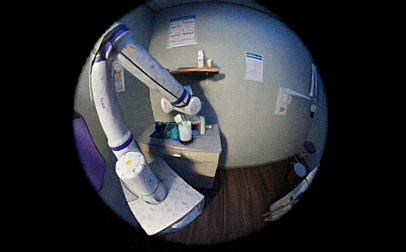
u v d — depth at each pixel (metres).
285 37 0.412
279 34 0.427
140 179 0.227
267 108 0.852
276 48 0.543
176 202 0.320
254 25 0.477
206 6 0.434
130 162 0.253
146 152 0.748
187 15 0.508
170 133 0.760
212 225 0.466
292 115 0.821
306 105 0.703
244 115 0.923
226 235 0.297
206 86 0.851
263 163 1.212
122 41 0.122
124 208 0.278
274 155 1.126
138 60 0.198
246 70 0.733
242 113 0.917
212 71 0.624
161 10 0.451
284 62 0.588
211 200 0.813
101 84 0.176
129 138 0.340
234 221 0.472
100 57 0.124
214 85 0.838
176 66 0.794
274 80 0.713
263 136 1.000
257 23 0.450
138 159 0.278
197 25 0.582
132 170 0.222
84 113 0.192
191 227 0.442
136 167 0.240
